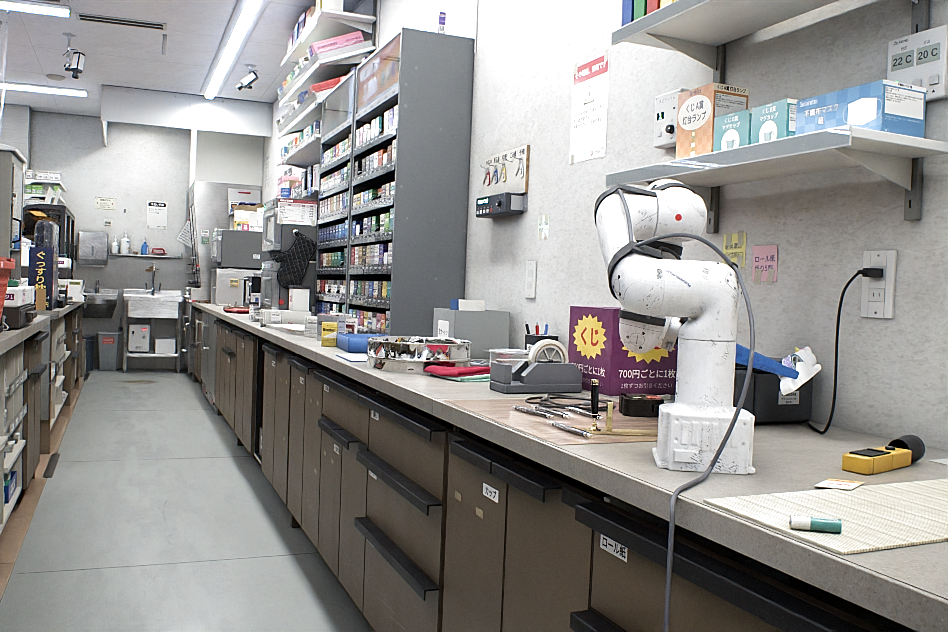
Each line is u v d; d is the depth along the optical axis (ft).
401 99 10.446
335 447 8.836
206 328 22.791
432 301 10.727
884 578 2.323
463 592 5.492
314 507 9.734
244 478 14.051
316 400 9.754
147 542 10.400
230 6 16.747
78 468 14.169
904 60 4.678
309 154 16.708
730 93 5.558
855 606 3.920
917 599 2.219
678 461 3.682
